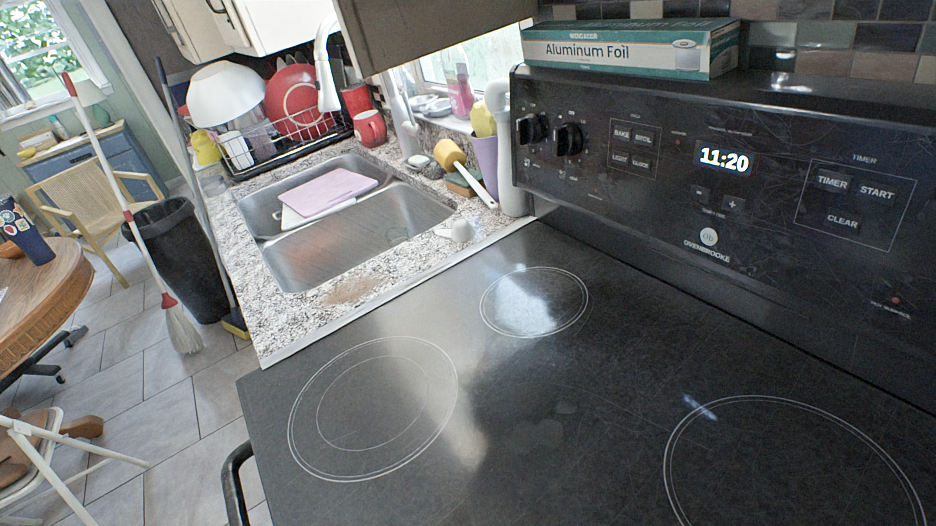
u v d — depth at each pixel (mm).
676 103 515
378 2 617
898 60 403
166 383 2231
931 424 422
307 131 1594
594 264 732
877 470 403
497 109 830
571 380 563
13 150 4085
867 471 404
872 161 378
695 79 505
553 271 742
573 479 464
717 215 516
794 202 442
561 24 666
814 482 408
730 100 464
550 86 678
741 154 470
